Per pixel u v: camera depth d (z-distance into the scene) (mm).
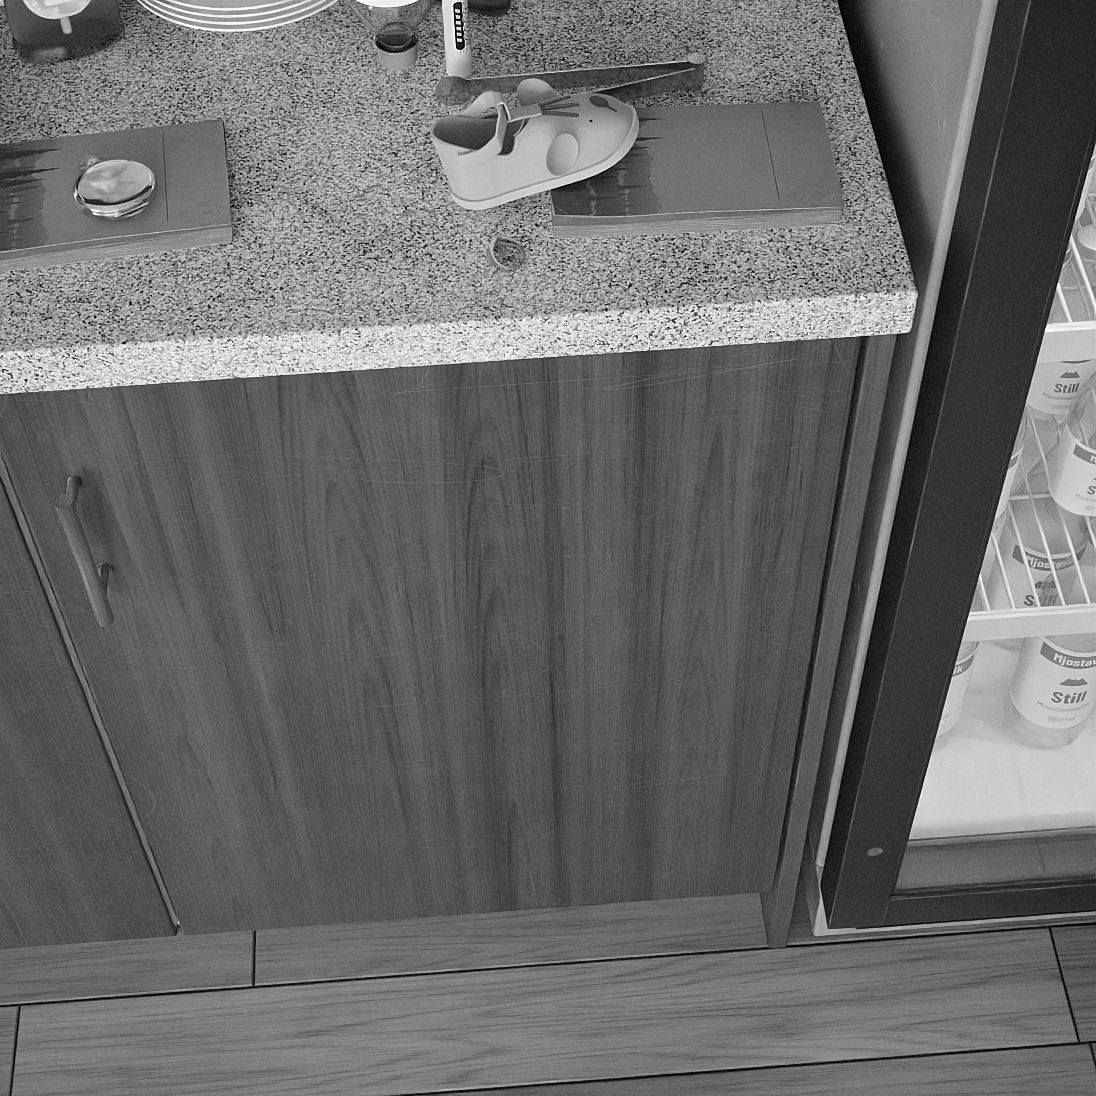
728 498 1277
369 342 1102
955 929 1833
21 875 1614
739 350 1163
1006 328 1102
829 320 1115
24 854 1586
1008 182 1013
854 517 1299
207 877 1640
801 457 1248
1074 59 950
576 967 1817
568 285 1112
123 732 1450
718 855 1674
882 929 1795
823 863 1745
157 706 1426
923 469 1211
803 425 1223
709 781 1572
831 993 1795
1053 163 1004
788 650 1427
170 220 1133
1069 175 1012
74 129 1210
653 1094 1738
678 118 1185
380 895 1688
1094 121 984
